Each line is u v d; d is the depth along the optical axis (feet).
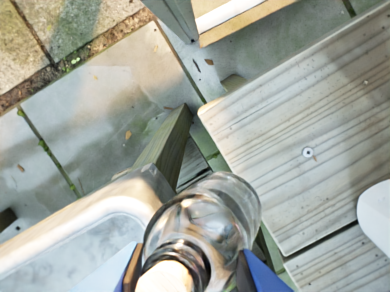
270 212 0.918
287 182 0.905
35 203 3.898
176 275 0.364
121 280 0.355
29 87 3.726
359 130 0.880
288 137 0.887
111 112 3.725
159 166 1.496
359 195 0.906
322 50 0.852
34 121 3.756
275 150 0.892
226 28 3.568
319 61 0.856
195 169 2.772
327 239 0.932
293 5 3.521
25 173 3.847
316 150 0.890
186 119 3.055
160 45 3.608
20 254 0.962
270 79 0.865
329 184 0.903
